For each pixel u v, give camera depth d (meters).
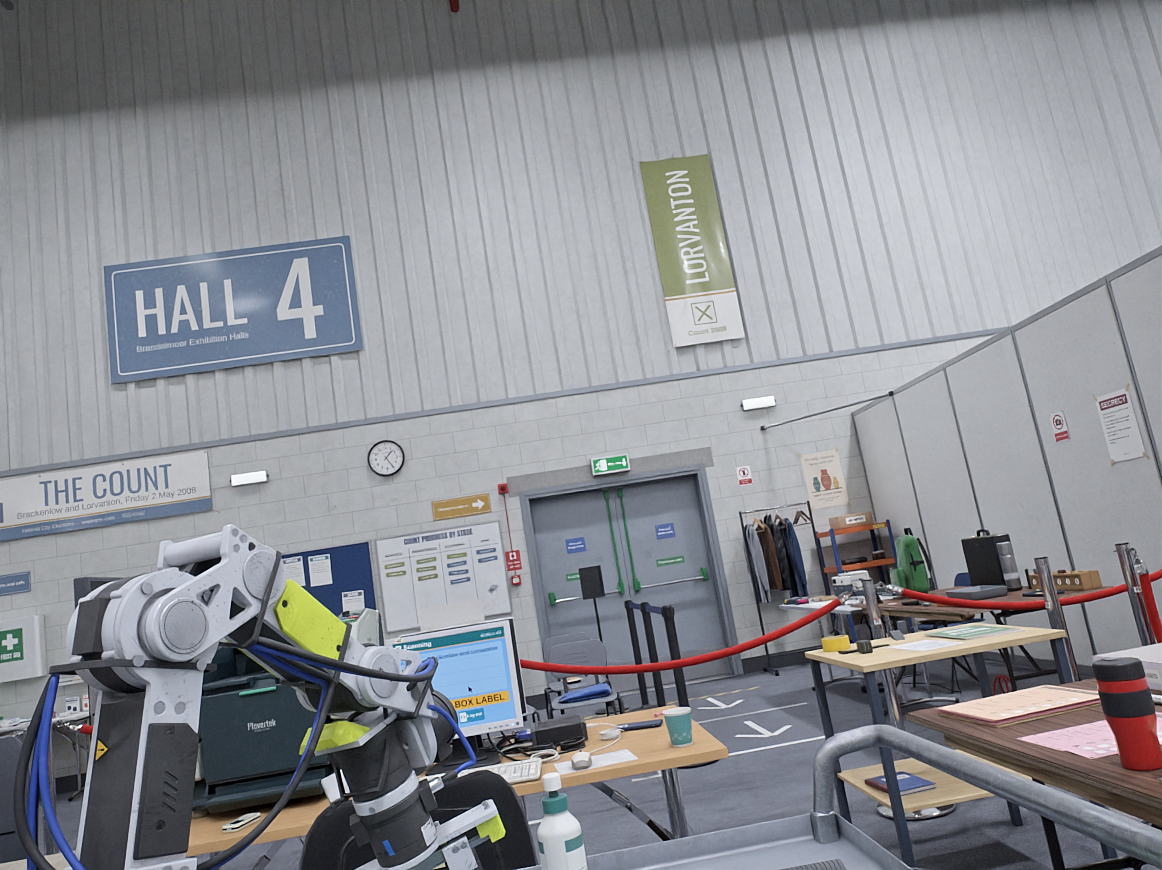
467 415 8.815
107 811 0.525
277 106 9.329
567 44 9.681
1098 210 9.711
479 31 9.648
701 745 2.230
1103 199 9.718
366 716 0.760
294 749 2.314
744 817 3.905
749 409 8.971
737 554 8.712
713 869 0.855
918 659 2.786
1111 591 3.846
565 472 8.763
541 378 8.946
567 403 8.899
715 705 6.965
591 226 9.293
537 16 9.737
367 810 0.705
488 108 9.507
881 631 3.748
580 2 9.778
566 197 9.328
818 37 9.873
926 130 9.772
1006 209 9.620
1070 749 1.513
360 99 9.400
